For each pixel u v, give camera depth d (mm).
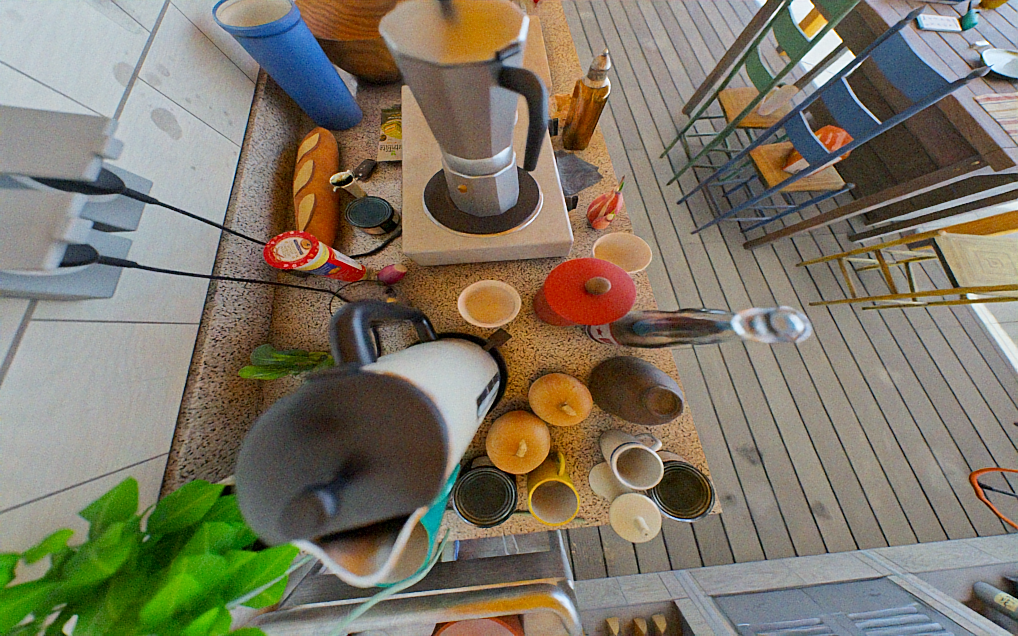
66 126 151
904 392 1155
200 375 259
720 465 1063
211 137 308
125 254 200
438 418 116
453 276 365
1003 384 1169
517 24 132
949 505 1026
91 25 222
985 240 894
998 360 1200
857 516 1013
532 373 326
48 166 143
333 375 121
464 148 193
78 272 177
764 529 999
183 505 158
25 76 186
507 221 297
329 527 102
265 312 337
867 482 1048
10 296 165
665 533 994
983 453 1083
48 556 171
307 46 330
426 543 219
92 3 224
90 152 150
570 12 1979
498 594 253
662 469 246
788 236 1173
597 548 977
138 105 246
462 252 310
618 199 324
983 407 1138
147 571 150
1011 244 889
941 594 812
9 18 183
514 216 299
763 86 915
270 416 114
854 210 931
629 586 912
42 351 178
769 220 1240
